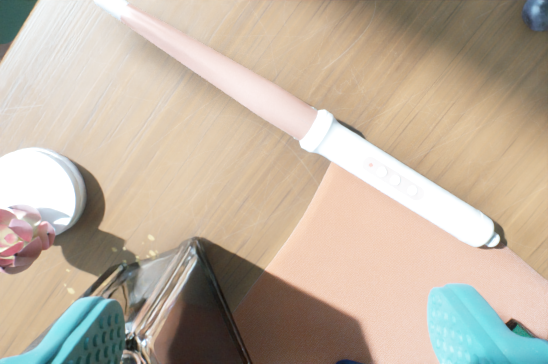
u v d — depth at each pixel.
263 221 0.335
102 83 0.316
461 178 0.327
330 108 0.318
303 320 0.350
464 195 0.330
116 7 0.267
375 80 0.314
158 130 0.322
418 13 0.305
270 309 0.348
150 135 0.323
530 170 0.326
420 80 0.313
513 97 0.315
